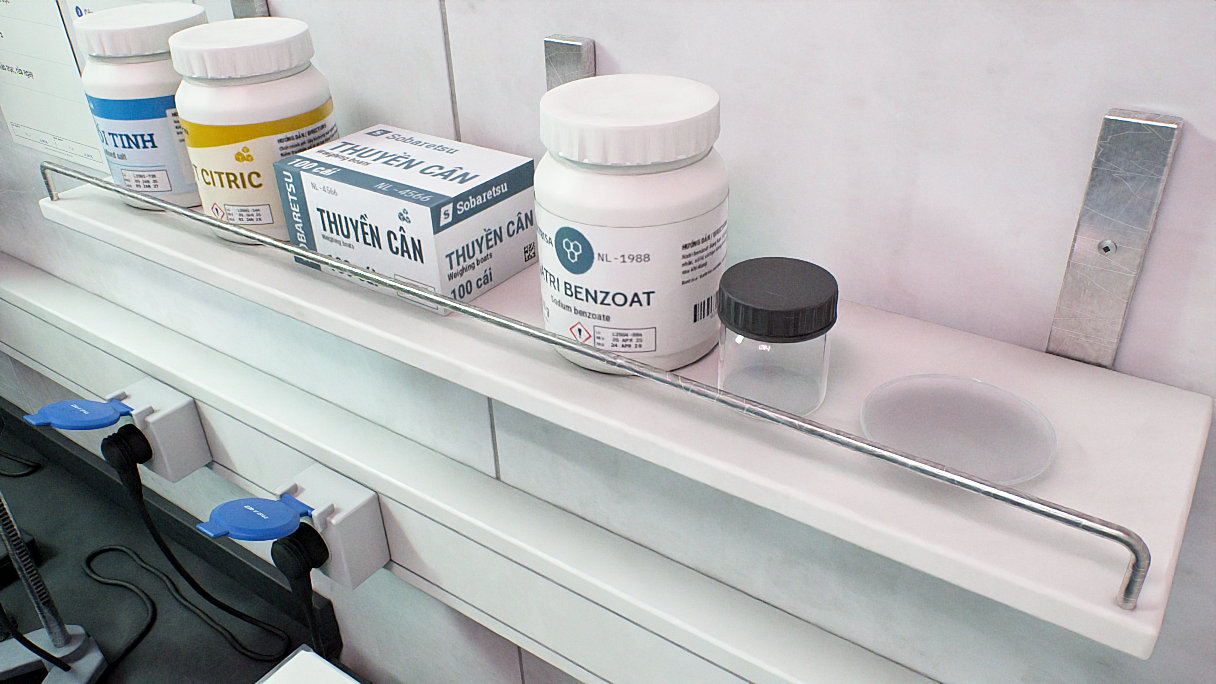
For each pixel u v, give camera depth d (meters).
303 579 0.836
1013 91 0.431
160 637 1.175
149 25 0.601
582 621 0.738
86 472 1.418
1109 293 0.432
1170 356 0.442
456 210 0.495
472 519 0.770
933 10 0.436
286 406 0.920
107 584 1.258
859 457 0.394
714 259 0.440
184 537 1.292
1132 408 0.418
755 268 0.419
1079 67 0.411
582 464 0.739
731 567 0.690
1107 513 0.360
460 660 1.014
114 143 0.633
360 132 0.587
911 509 0.366
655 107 0.415
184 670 1.129
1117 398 0.425
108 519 1.372
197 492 1.244
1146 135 0.395
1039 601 0.331
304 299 0.534
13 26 0.963
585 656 0.758
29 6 0.925
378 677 1.165
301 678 0.732
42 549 1.321
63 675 1.084
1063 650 0.552
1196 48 0.383
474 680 1.015
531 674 0.936
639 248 0.415
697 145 0.410
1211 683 0.505
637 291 0.426
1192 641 0.501
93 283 1.138
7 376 1.501
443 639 1.015
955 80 0.444
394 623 1.069
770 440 0.407
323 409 0.913
